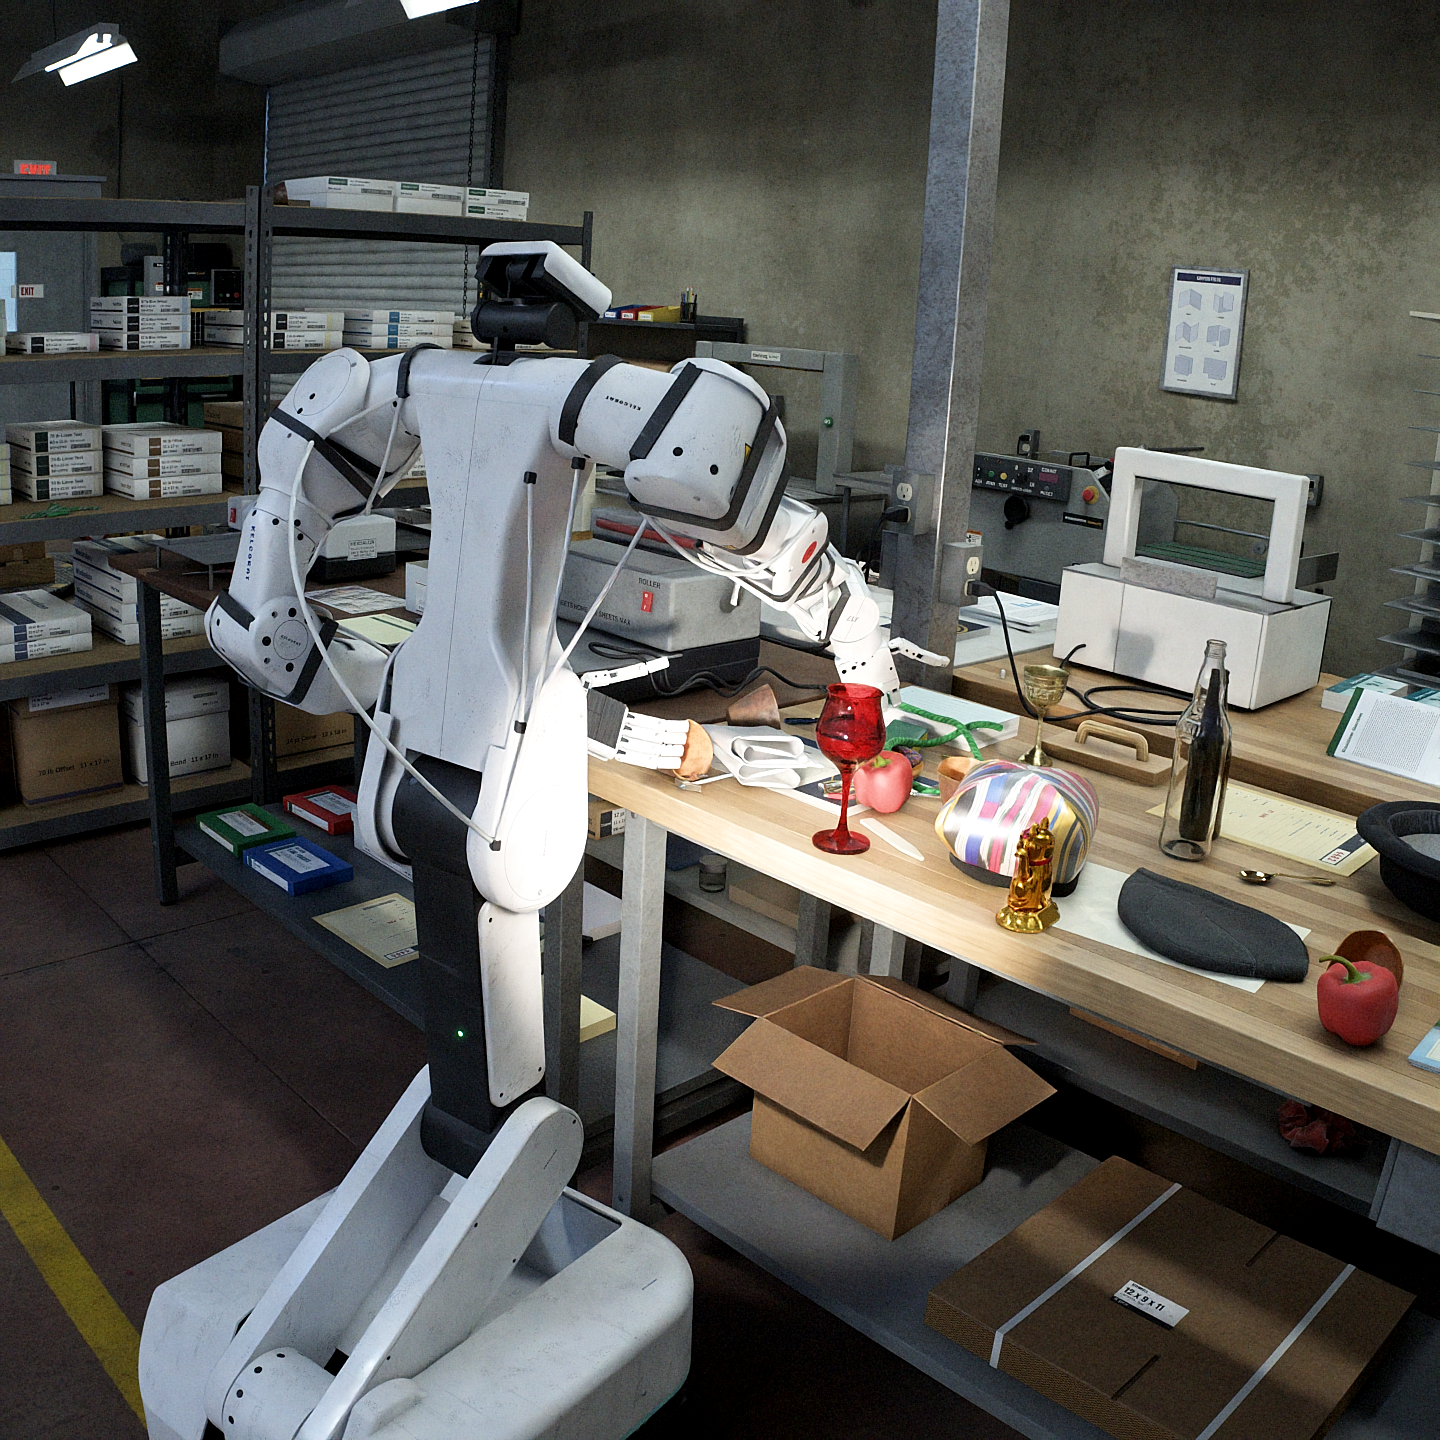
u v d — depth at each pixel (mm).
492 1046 1565
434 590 1469
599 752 1835
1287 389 4640
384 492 1580
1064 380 5283
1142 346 5016
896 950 2534
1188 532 5019
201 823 3444
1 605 3867
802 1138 2175
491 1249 1572
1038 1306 1841
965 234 2286
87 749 3847
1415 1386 1746
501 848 1425
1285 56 4389
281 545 1500
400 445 1549
